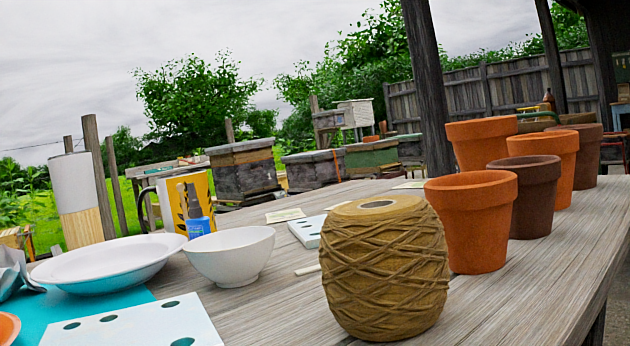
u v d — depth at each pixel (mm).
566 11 21335
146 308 346
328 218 283
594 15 4993
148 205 4789
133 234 5356
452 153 2212
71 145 4005
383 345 266
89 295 429
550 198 407
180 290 439
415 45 2139
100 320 326
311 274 440
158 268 468
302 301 368
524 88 6440
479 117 7237
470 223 344
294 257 513
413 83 8235
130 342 276
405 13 2140
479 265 354
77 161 643
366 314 261
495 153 692
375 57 17338
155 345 269
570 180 502
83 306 397
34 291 464
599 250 339
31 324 346
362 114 7415
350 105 7271
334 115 6705
